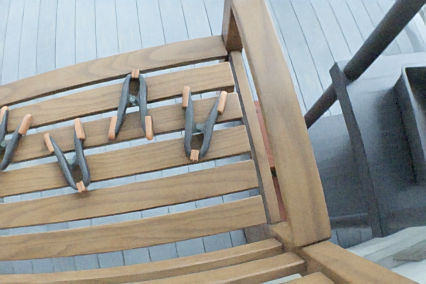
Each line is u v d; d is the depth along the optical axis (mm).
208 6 1290
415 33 1294
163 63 745
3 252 622
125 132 702
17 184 665
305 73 1217
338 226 794
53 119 707
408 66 566
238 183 677
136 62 746
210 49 756
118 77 743
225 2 646
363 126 605
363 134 600
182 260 569
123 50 1232
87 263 1023
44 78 734
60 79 734
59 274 559
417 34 1293
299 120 491
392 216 531
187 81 734
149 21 1268
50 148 666
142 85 707
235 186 675
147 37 1248
